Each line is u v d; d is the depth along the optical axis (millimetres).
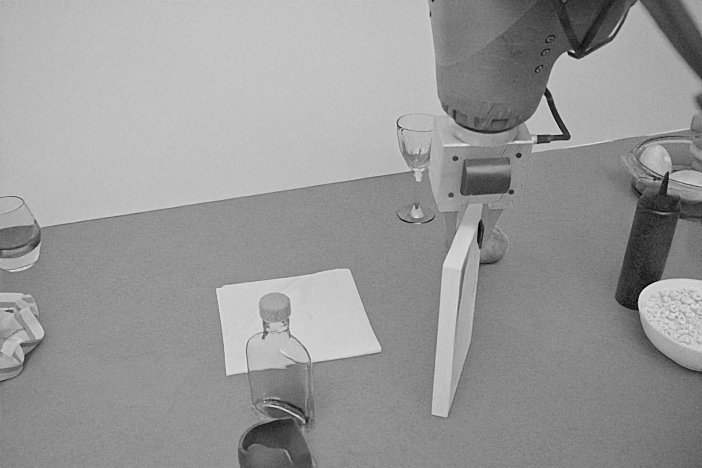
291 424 730
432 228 1178
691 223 1189
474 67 577
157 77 1125
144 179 1204
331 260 1092
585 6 536
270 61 1173
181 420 798
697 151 1198
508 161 666
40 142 1116
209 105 1176
